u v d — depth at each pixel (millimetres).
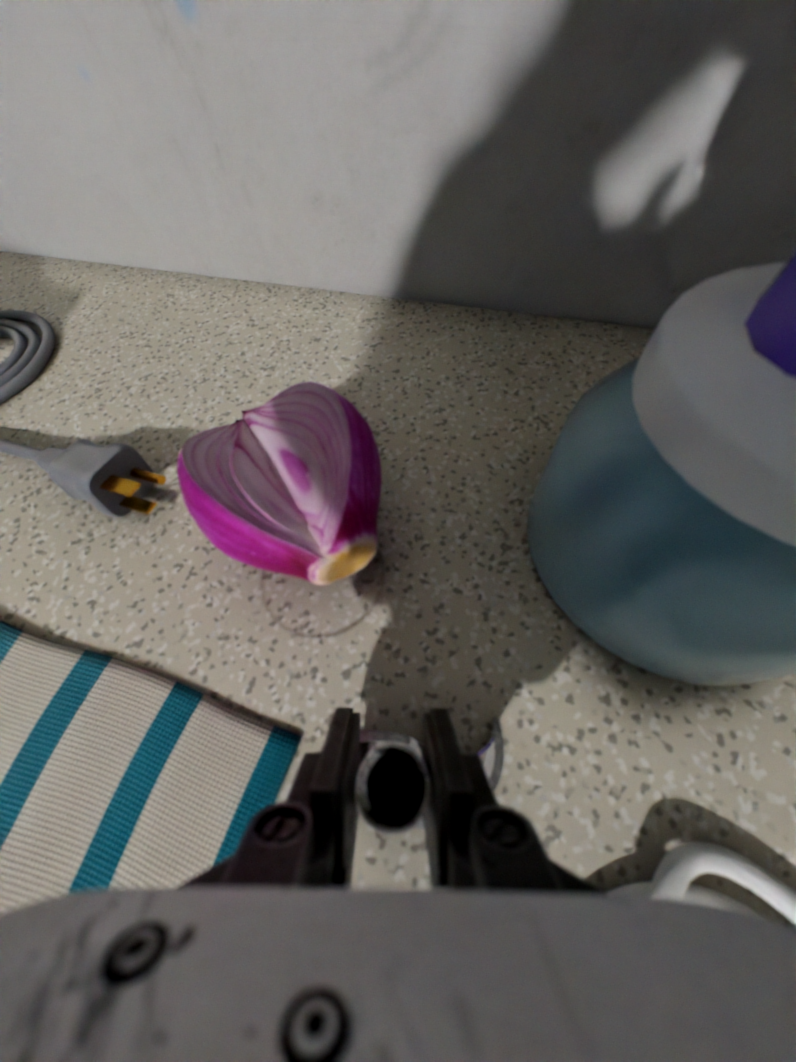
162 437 211
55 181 270
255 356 241
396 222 229
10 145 258
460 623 152
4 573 175
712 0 140
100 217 283
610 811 120
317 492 129
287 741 134
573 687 138
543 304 243
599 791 123
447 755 92
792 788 120
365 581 163
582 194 194
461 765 88
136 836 123
